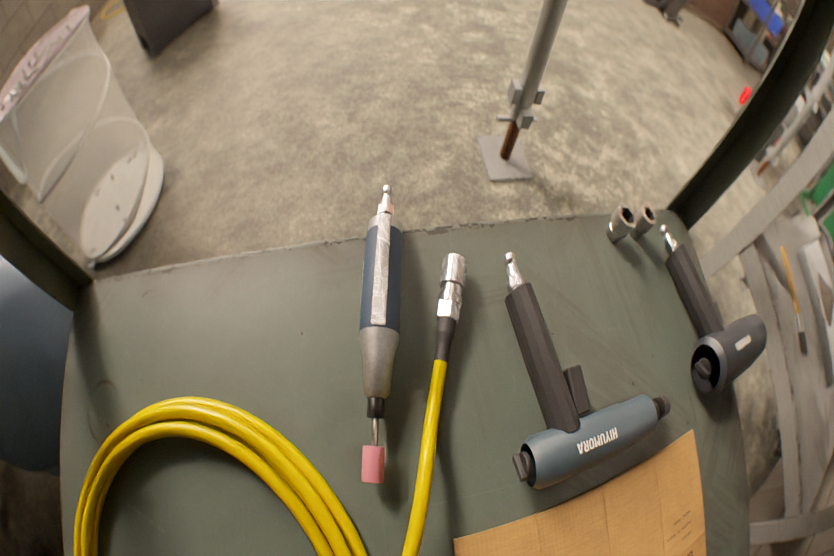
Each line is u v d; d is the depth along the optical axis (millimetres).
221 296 331
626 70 1198
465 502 268
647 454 278
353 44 1101
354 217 816
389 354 287
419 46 1107
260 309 328
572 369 287
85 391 275
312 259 352
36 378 294
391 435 289
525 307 300
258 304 330
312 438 285
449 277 322
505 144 860
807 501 166
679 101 1177
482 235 371
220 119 948
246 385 299
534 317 294
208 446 273
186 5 1106
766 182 1073
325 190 844
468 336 326
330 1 1240
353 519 260
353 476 274
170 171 866
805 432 218
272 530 250
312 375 306
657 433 286
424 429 274
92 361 290
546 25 560
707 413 291
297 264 349
